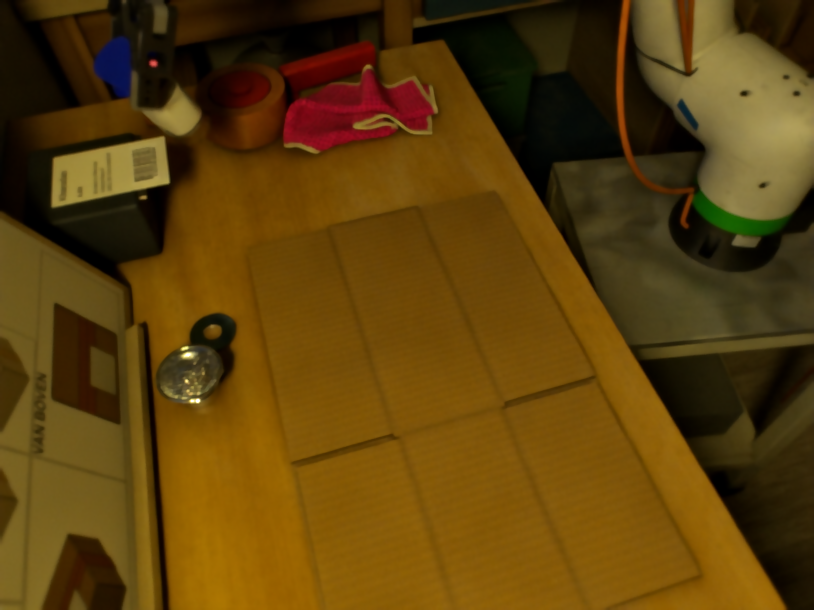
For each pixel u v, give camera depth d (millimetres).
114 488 506
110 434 532
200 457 554
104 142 689
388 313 632
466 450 546
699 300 881
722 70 797
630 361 604
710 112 810
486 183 749
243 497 533
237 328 634
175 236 708
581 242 947
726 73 793
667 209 984
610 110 1909
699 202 883
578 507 516
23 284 526
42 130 821
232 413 579
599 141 1813
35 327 515
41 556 421
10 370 472
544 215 717
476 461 540
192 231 712
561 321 623
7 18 939
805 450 1477
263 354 615
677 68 846
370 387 584
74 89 1121
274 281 659
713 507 521
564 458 540
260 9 1117
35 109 961
